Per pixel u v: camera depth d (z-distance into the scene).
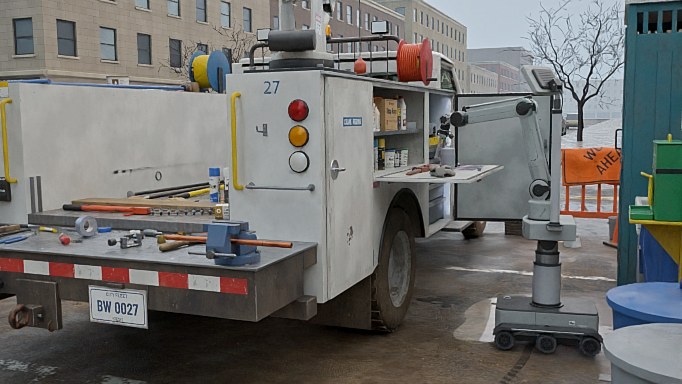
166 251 3.028
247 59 6.427
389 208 4.104
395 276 4.641
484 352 4.009
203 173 5.520
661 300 2.556
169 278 2.831
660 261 3.777
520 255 6.809
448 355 3.965
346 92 3.363
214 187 4.067
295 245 3.137
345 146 3.372
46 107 3.989
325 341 4.240
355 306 3.959
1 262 3.183
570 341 3.988
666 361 1.939
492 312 4.825
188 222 3.481
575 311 3.986
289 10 3.558
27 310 3.046
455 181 3.659
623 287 2.790
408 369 3.751
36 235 3.497
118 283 2.926
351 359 3.918
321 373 3.707
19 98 3.810
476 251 7.038
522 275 5.948
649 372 1.911
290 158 3.201
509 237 7.836
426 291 5.436
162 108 5.001
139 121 4.765
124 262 2.913
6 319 4.793
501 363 3.827
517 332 4.041
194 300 2.797
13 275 3.165
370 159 3.722
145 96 4.818
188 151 5.319
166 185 5.072
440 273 6.060
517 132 5.523
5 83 3.837
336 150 3.266
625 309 2.551
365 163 3.646
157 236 3.425
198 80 5.971
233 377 3.664
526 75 3.809
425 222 4.918
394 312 4.323
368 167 3.691
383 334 4.365
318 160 3.164
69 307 5.085
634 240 4.685
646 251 3.799
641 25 5.522
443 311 4.869
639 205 3.943
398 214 4.368
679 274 3.417
